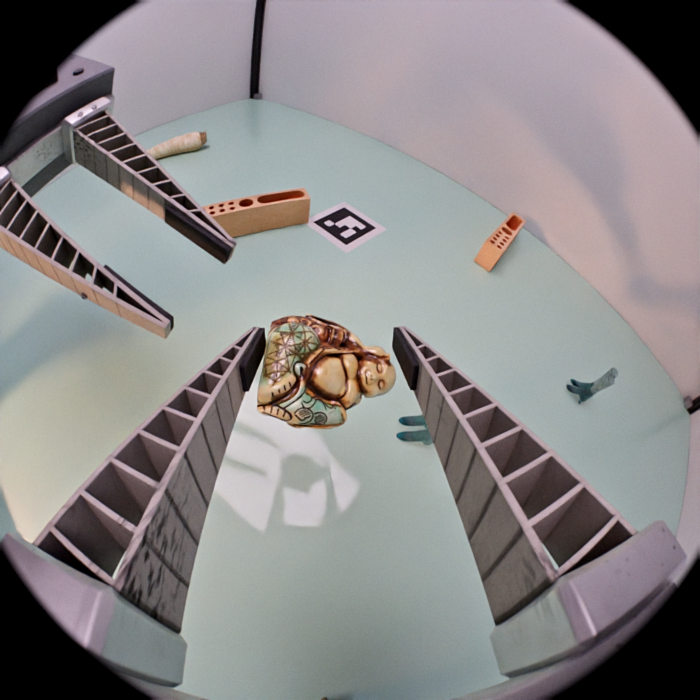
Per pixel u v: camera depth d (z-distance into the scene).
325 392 0.103
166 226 0.345
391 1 0.302
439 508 0.229
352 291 0.331
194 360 0.261
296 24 0.435
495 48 0.286
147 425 0.055
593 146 0.298
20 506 0.138
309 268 0.339
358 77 0.481
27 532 0.128
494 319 0.348
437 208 0.453
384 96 0.484
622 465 0.270
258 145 0.491
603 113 0.247
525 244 0.456
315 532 0.207
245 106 0.629
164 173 0.091
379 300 0.331
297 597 0.176
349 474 0.235
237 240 0.346
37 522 0.139
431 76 0.396
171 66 0.425
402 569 0.199
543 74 0.271
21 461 0.161
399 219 0.416
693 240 0.238
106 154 0.077
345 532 0.210
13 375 0.199
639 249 0.335
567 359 0.339
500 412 0.065
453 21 0.284
